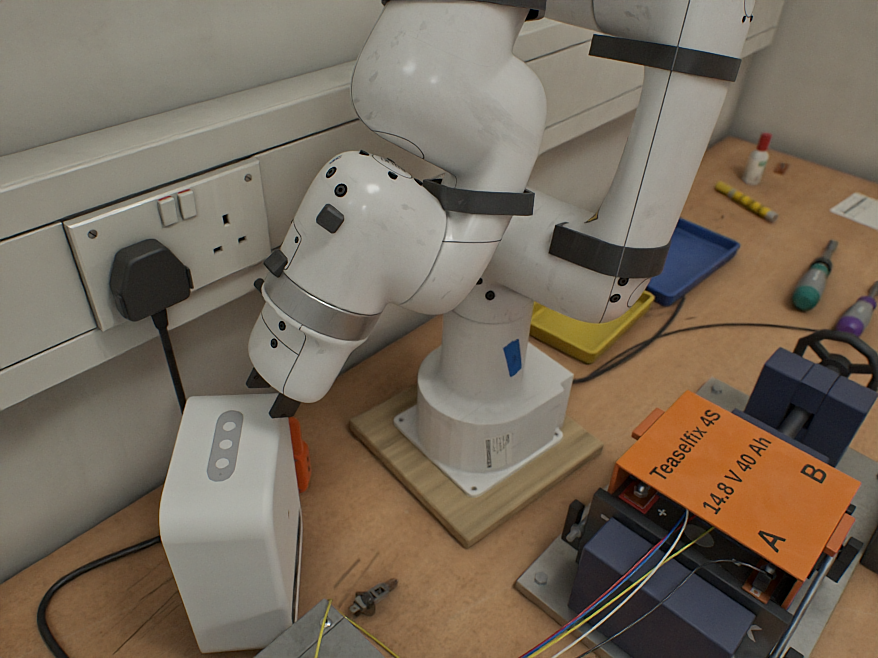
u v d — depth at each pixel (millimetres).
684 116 437
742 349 877
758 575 486
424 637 568
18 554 602
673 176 457
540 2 402
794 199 1206
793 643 565
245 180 529
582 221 509
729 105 1369
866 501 681
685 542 528
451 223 438
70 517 626
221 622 507
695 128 445
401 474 682
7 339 458
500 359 617
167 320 517
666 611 495
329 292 422
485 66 403
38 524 604
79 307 486
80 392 575
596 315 512
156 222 490
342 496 675
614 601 532
